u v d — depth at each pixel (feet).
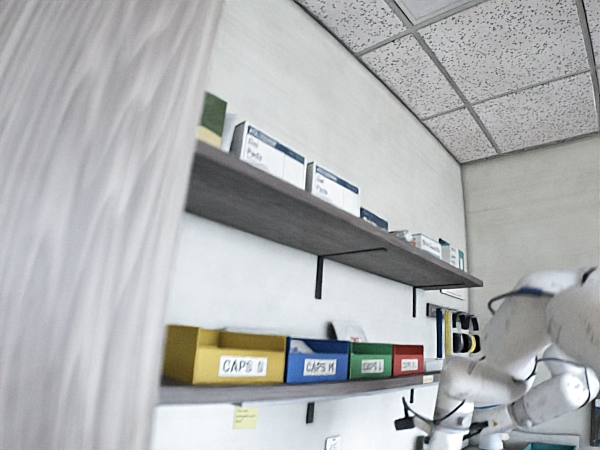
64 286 0.383
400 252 3.461
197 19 0.577
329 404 3.637
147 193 0.475
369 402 4.141
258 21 3.757
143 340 0.439
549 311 1.103
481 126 6.435
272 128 3.654
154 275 0.465
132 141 0.469
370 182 4.860
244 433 2.848
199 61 0.569
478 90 5.467
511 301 1.476
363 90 5.155
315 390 2.222
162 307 0.466
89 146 0.426
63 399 0.358
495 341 1.600
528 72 4.892
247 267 3.162
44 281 0.368
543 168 6.643
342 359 2.614
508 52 4.602
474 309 6.914
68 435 0.353
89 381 0.383
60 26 0.411
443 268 4.004
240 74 3.448
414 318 5.220
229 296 2.980
